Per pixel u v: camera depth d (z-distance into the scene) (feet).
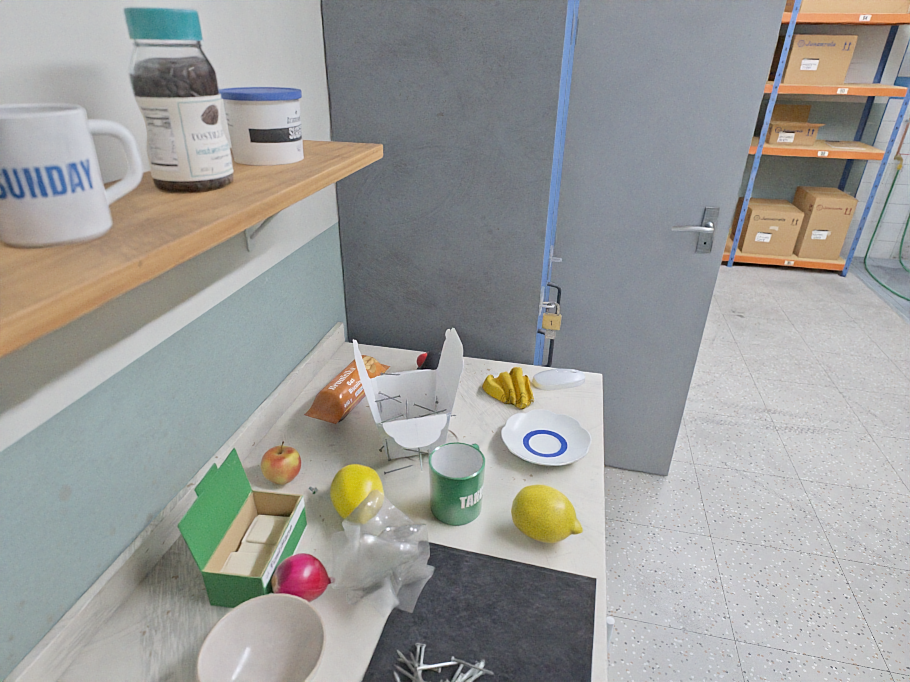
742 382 9.538
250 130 2.272
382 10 3.385
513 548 2.587
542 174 3.612
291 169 2.288
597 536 2.658
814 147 13.174
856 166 14.456
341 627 2.225
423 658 2.109
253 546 2.465
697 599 5.784
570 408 3.587
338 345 4.212
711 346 10.664
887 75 13.476
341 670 2.074
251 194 1.912
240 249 2.922
